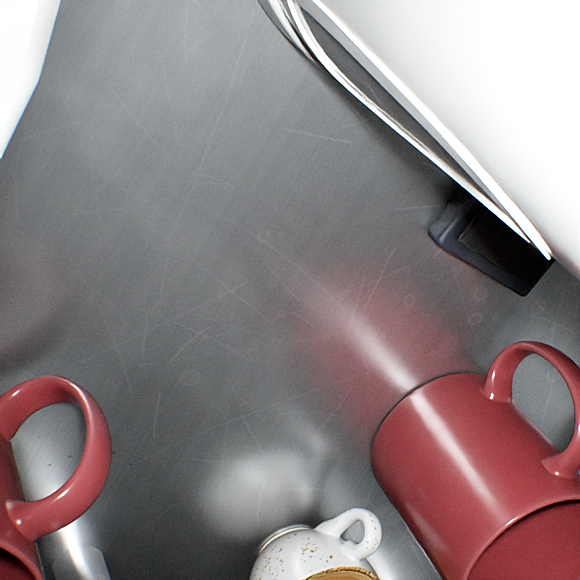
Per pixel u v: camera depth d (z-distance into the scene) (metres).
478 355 0.501
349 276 0.439
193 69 0.355
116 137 0.357
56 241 0.369
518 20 0.177
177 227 0.389
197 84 0.359
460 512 0.442
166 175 0.374
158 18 0.339
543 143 0.181
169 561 0.489
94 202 0.368
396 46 0.231
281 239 0.413
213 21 0.348
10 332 0.382
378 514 0.536
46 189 0.356
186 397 0.437
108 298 0.393
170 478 0.459
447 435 0.468
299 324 0.442
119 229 0.378
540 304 0.500
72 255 0.376
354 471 0.510
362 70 0.272
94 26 0.331
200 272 0.405
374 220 0.428
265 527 0.505
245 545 0.506
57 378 0.376
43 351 0.393
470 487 0.445
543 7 0.169
